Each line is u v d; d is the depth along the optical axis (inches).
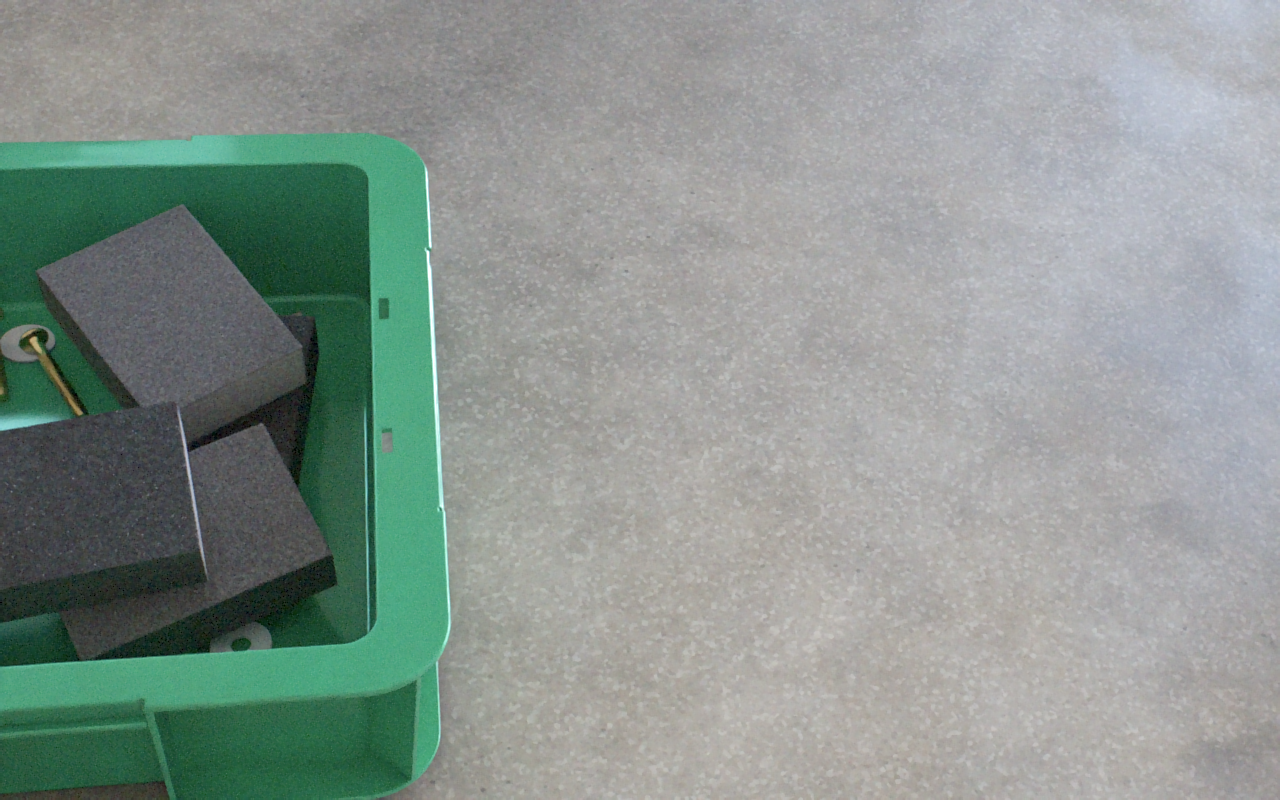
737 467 34.61
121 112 39.72
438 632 27.34
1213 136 43.42
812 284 38.34
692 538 33.31
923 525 34.12
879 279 38.67
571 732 30.21
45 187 33.69
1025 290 38.94
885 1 45.81
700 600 32.36
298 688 26.41
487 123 40.81
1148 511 34.98
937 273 39.00
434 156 39.84
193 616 29.10
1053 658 32.33
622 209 39.32
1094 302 38.91
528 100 41.54
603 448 34.57
